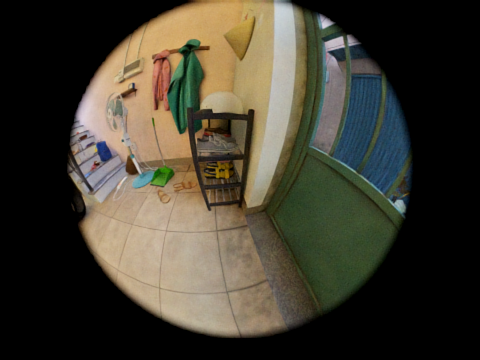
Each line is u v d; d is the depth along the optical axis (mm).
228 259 325
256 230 504
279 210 500
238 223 548
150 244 251
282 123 284
